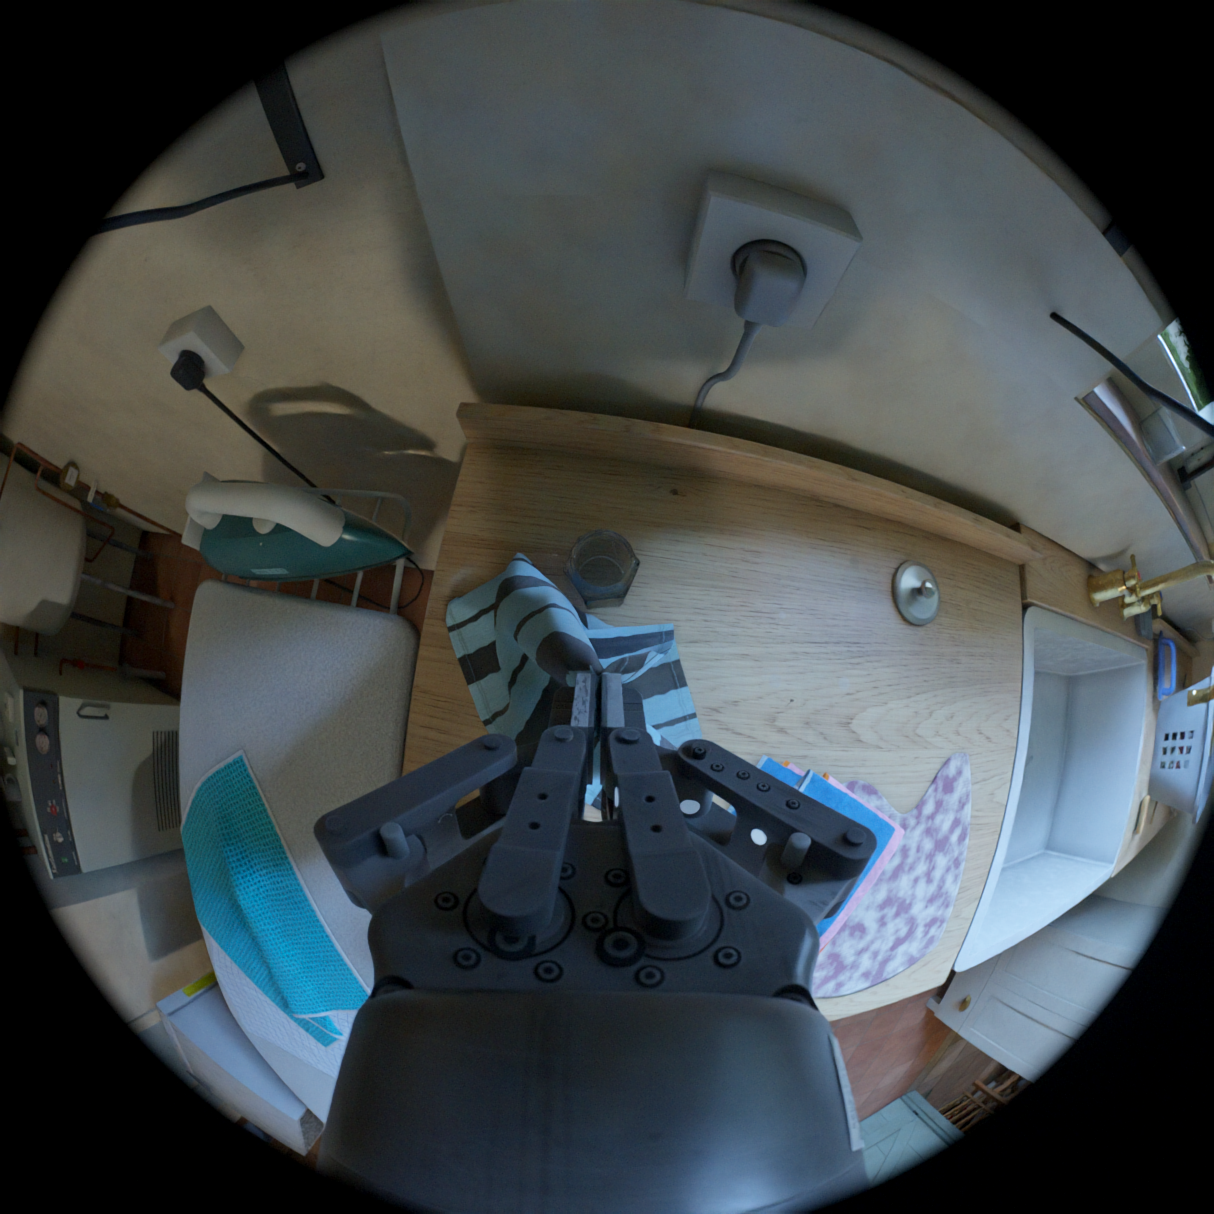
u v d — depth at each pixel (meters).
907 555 0.403
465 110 0.111
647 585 0.386
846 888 0.078
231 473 0.650
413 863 0.081
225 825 0.338
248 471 0.642
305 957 0.320
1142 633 0.400
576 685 0.151
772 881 0.082
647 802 0.093
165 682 1.177
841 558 0.399
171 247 0.127
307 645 0.393
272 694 0.382
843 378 0.300
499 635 0.347
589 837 0.087
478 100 0.105
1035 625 0.399
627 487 0.401
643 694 0.364
